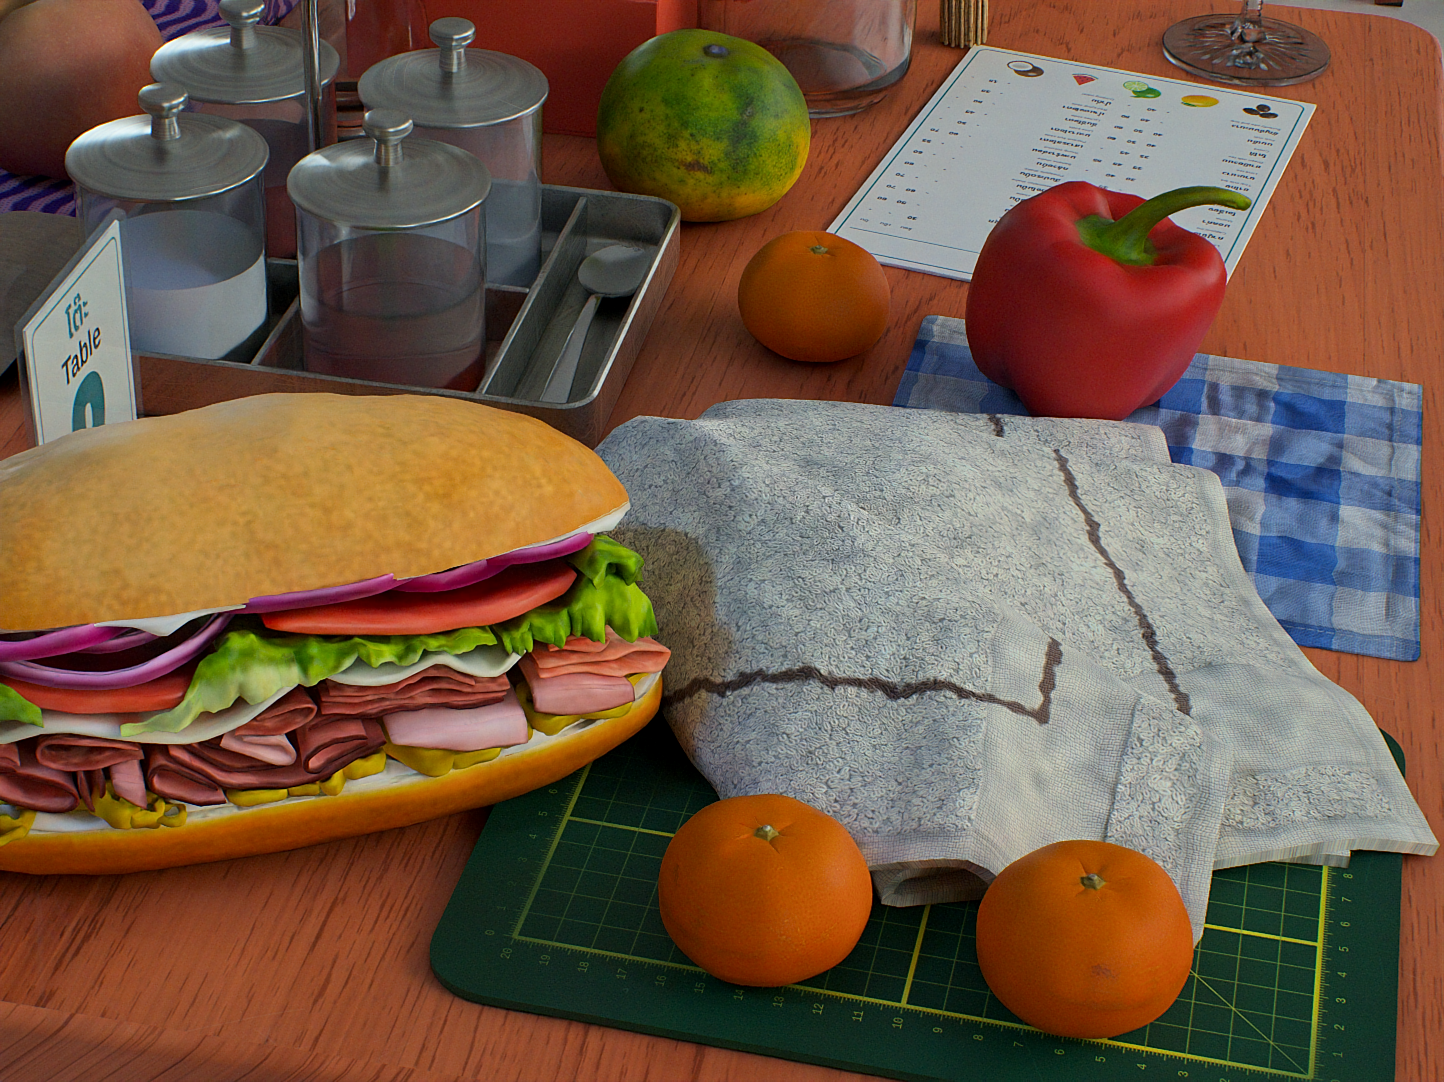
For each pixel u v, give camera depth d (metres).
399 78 0.966
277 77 0.966
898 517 0.805
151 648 0.725
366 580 0.703
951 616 0.758
